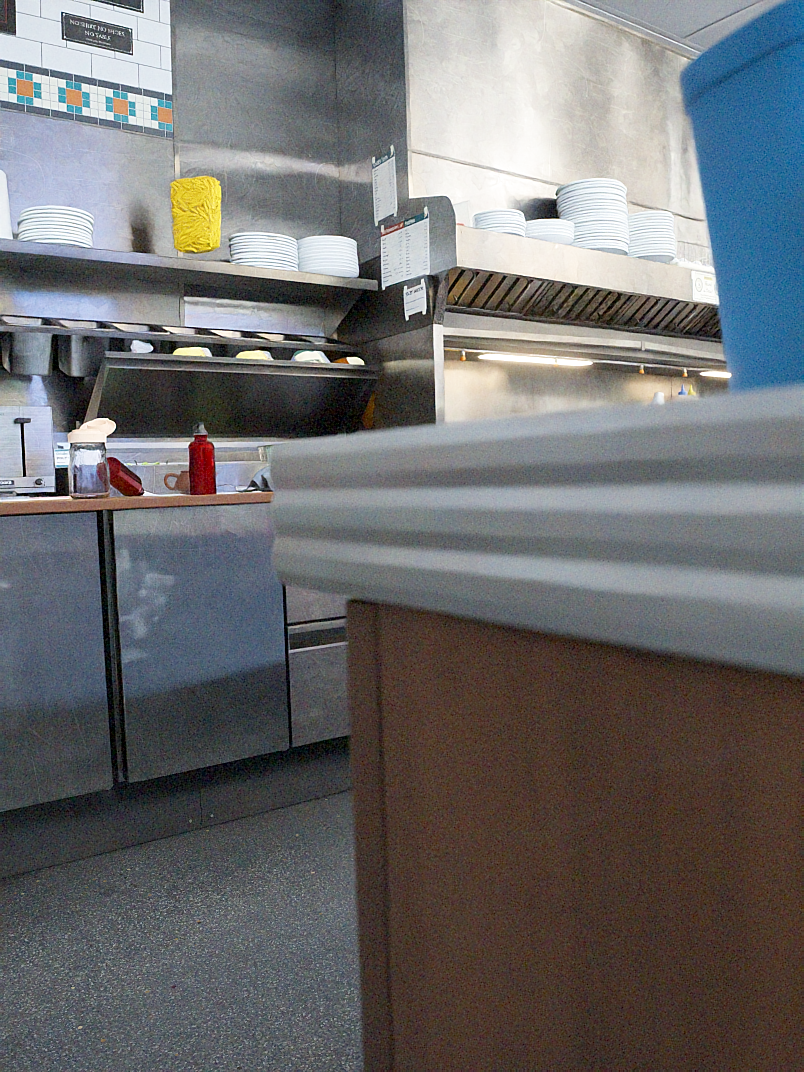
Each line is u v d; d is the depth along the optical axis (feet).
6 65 8.442
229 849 7.049
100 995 5.002
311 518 0.745
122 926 5.817
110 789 7.014
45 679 6.288
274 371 9.038
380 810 0.749
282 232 10.268
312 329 10.550
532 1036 0.594
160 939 5.638
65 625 6.356
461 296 9.694
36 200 8.675
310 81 10.396
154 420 9.041
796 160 0.674
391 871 0.729
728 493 0.416
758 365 0.733
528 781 0.582
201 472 6.884
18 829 6.610
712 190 0.760
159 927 5.797
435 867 0.676
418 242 9.426
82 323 8.767
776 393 0.392
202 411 9.208
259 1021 4.731
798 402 0.382
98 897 6.245
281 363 9.047
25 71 8.549
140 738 6.711
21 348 8.081
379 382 10.061
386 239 9.915
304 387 9.503
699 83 0.751
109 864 6.804
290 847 7.060
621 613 0.471
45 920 5.910
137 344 8.678
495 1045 0.628
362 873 0.781
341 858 6.825
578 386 13.193
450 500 0.590
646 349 11.942
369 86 10.015
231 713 7.140
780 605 0.393
